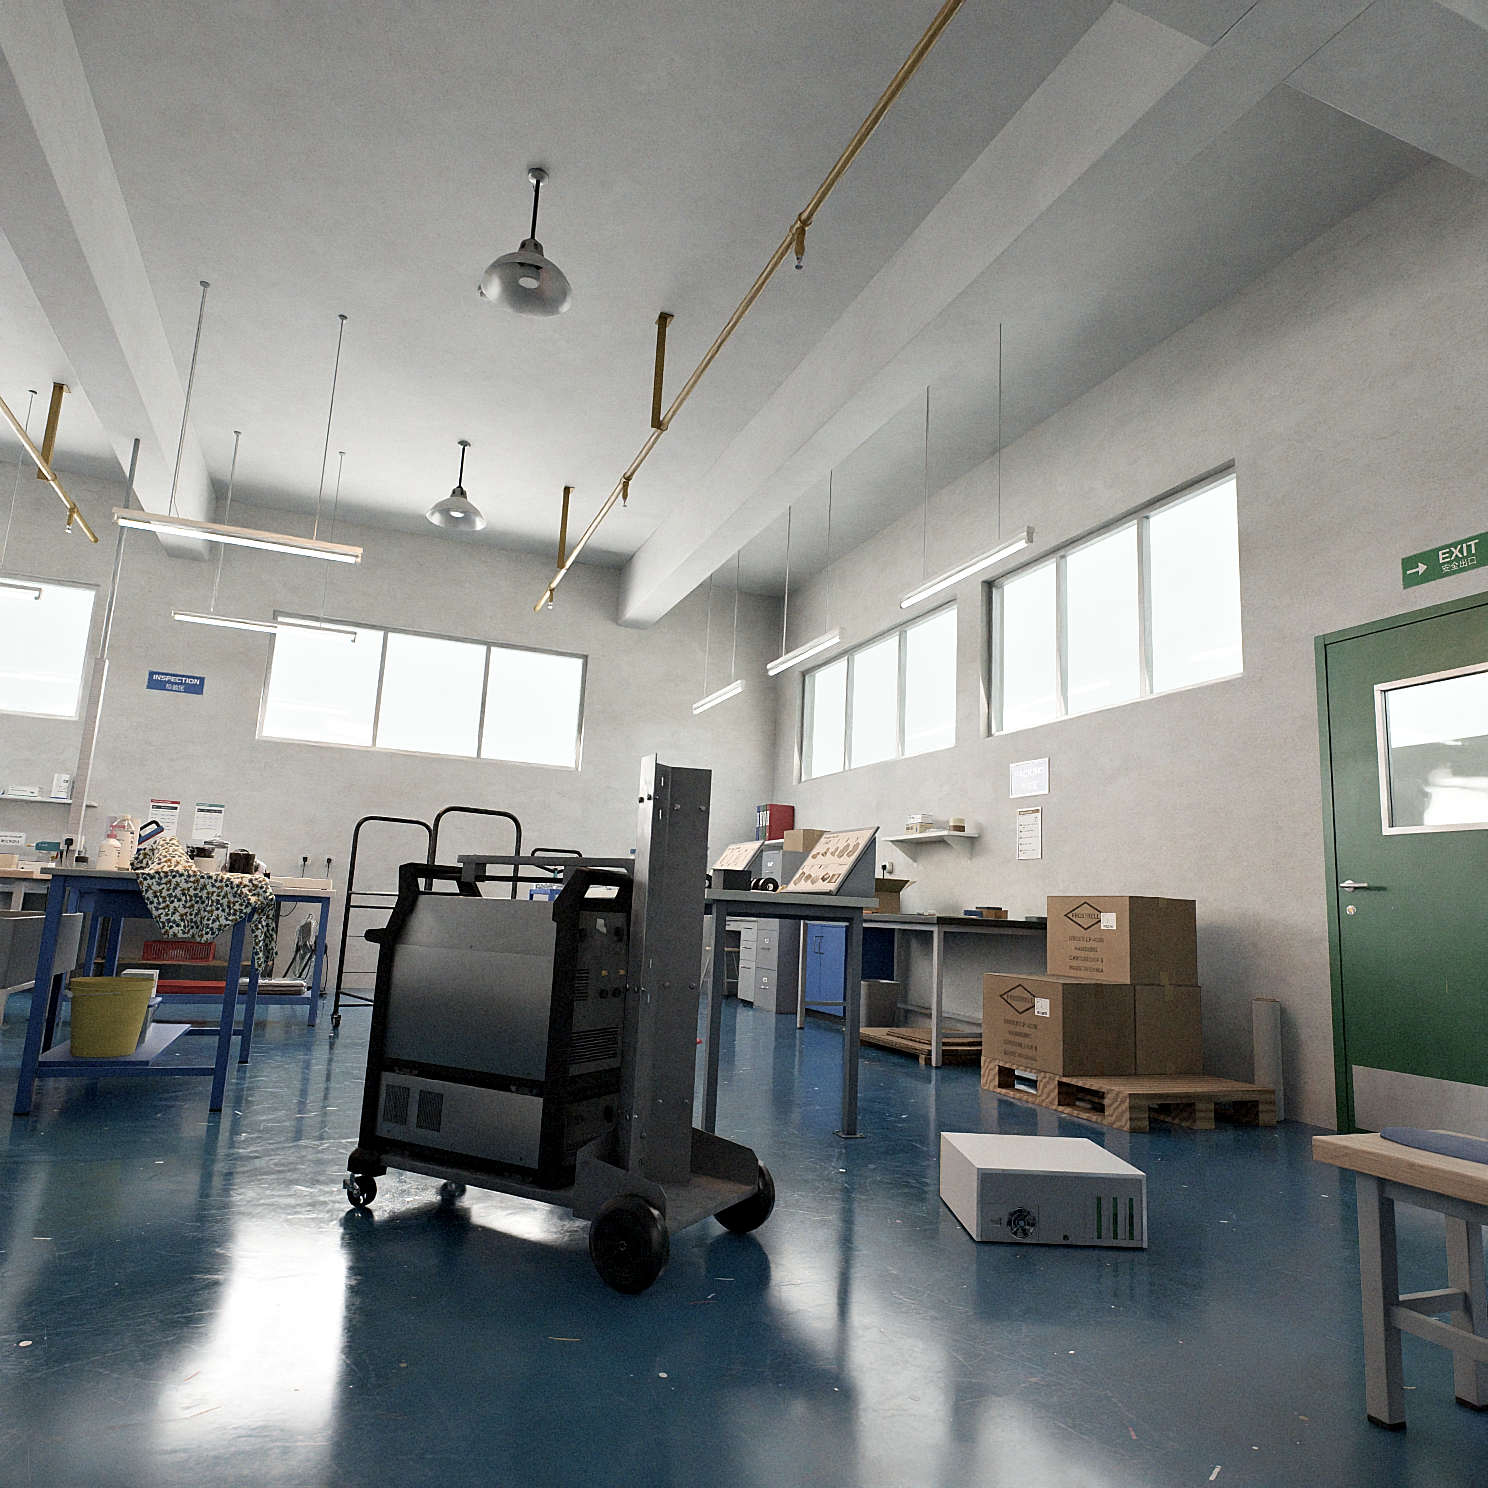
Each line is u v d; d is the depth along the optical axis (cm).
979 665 700.5
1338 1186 321.9
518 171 458.5
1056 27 371.5
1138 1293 217.4
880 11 368.6
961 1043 572.3
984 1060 484.9
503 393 659.4
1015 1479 141.5
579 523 876.9
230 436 741.1
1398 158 425.0
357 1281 202.5
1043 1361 180.8
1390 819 412.8
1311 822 445.5
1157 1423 159.8
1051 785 614.4
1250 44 309.1
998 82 397.2
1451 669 394.7
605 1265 205.0
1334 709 440.9
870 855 382.4
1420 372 420.2
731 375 623.8
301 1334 176.8
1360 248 453.3
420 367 632.1
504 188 469.9
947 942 700.4
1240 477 503.5
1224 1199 299.2
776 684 1038.9
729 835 996.2
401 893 267.6
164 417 629.9
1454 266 411.3
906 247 490.4
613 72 401.5
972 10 366.3
